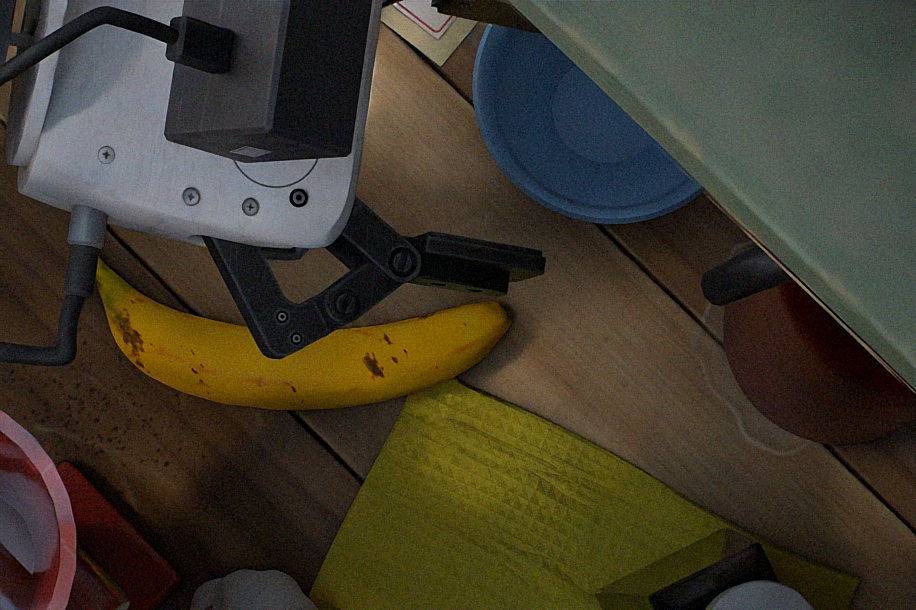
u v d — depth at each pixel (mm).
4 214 988
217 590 930
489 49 951
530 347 977
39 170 704
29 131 698
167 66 709
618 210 947
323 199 724
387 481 967
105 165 704
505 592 960
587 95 986
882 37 501
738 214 509
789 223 496
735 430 970
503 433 969
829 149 498
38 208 988
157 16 709
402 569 962
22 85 724
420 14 996
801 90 500
